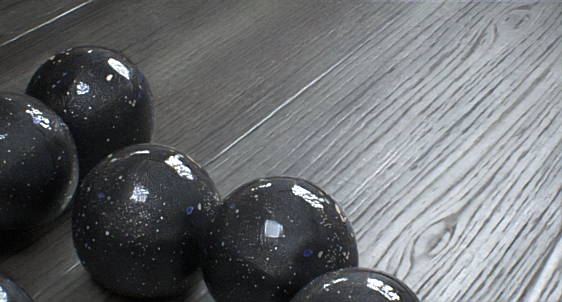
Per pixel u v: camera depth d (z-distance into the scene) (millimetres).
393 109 824
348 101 829
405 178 747
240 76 850
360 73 867
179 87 829
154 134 772
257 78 849
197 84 835
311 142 777
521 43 932
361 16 954
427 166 762
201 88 830
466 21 960
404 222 705
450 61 895
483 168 765
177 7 943
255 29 919
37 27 894
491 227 707
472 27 951
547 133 810
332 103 825
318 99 829
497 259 679
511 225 710
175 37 897
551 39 942
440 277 661
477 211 721
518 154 783
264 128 789
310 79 854
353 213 709
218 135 776
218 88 832
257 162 751
